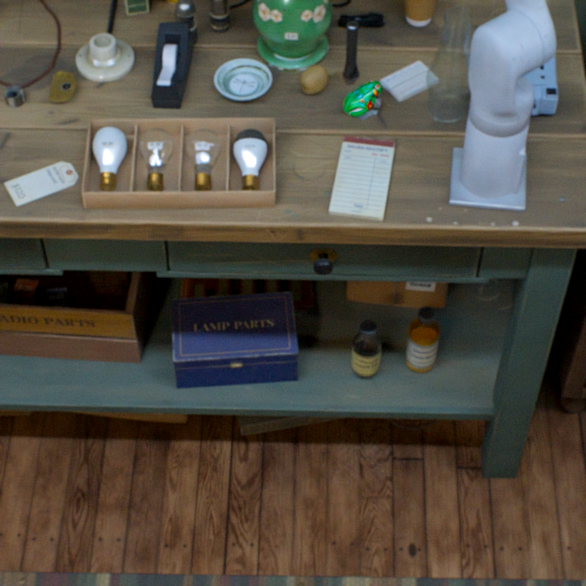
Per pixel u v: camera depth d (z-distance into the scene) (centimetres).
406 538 275.3
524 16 192.1
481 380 271.3
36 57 235.8
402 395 269.2
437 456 286.6
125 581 269.3
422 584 268.8
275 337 265.5
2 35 239.2
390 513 278.7
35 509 279.3
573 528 276.6
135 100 229.6
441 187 218.0
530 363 248.3
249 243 223.3
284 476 283.8
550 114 227.6
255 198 213.5
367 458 286.4
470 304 282.5
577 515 278.4
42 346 271.3
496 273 228.5
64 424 291.4
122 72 232.3
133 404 268.0
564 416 292.5
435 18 241.7
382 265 227.2
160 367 273.2
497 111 199.0
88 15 242.2
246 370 266.7
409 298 279.4
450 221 213.8
